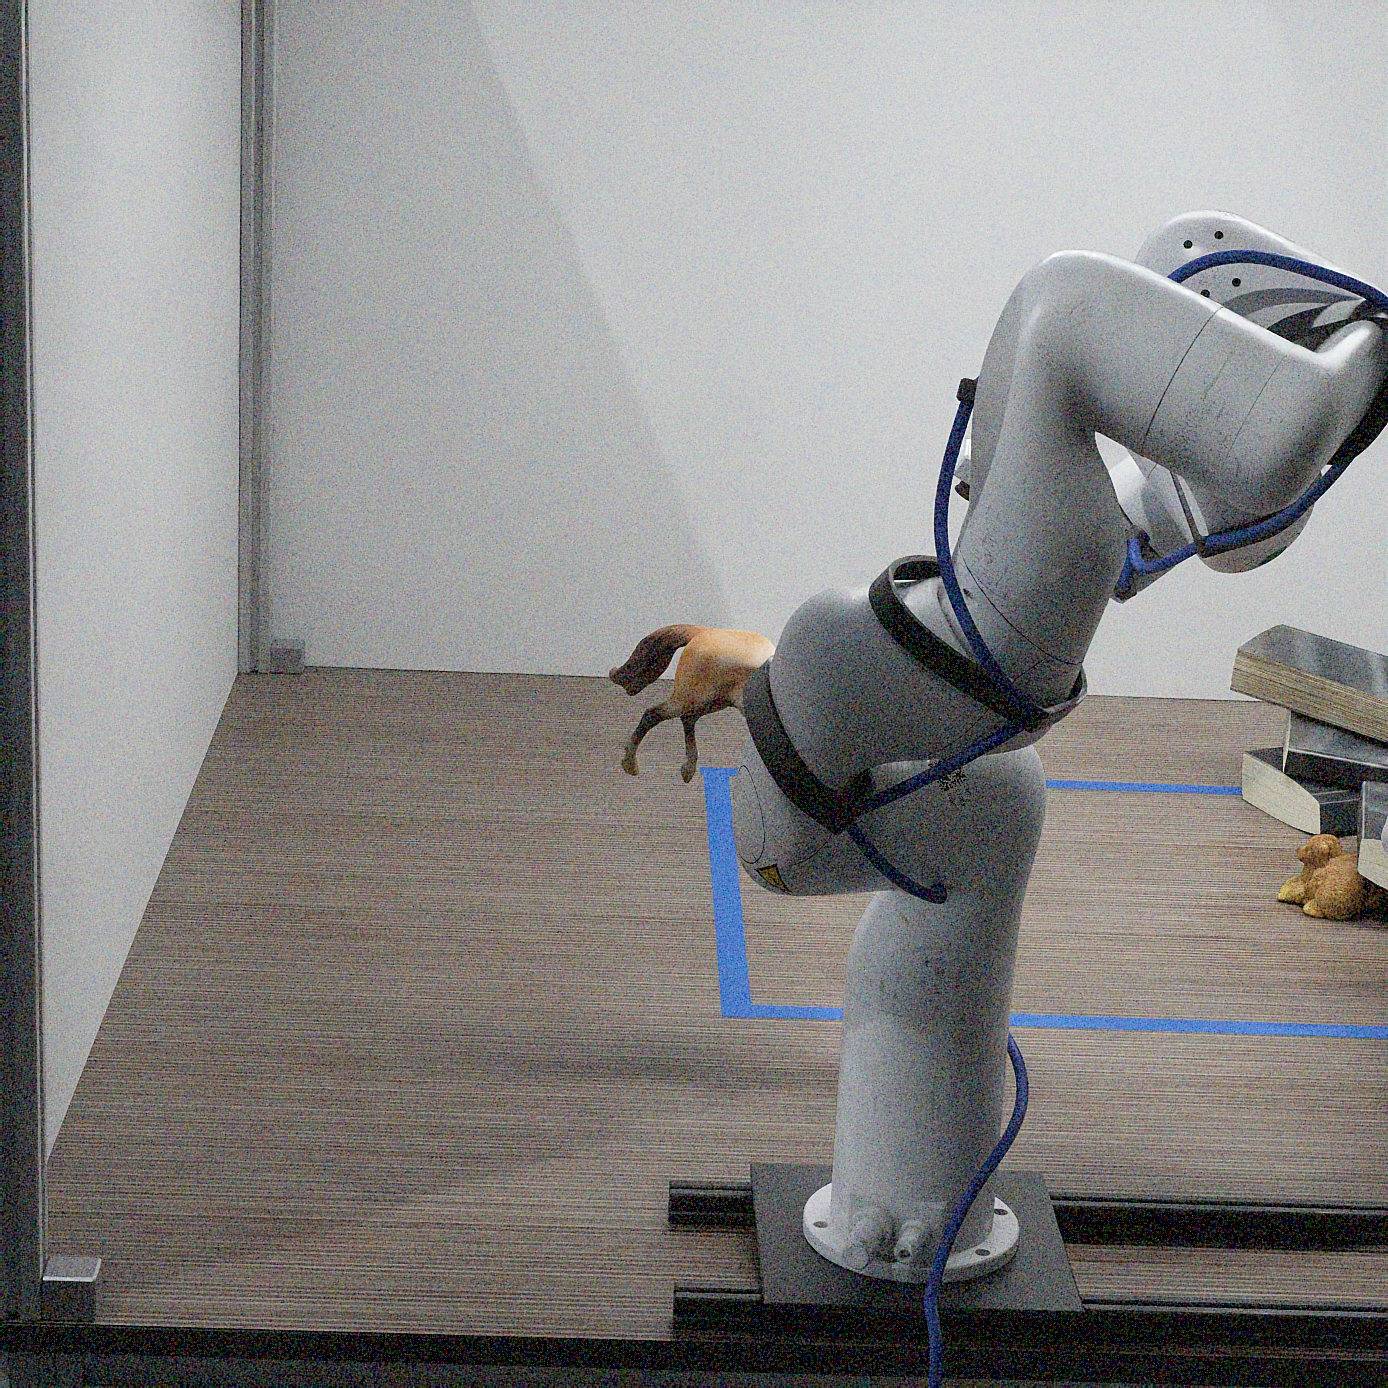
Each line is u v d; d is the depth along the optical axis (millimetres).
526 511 2924
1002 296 2878
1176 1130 2051
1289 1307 1782
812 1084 2094
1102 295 1550
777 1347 1753
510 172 2832
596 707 2881
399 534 2927
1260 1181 1984
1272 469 1532
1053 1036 2192
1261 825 2650
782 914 2395
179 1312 1754
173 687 2457
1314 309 1618
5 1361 3237
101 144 1991
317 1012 2170
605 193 2840
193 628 2573
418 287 2860
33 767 1645
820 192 2845
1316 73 2827
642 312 2872
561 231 2849
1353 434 1664
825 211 2850
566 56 2803
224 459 2754
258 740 2740
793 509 2931
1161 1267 1864
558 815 2589
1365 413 1635
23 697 1630
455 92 2810
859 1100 1775
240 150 2790
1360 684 2629
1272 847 2598
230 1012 2163
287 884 2406
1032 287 1559
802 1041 2163
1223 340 1541
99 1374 1767
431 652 2961
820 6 2797
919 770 1702
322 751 2720
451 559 2935
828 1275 1777
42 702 1846
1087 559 1573
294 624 2949
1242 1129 2058
